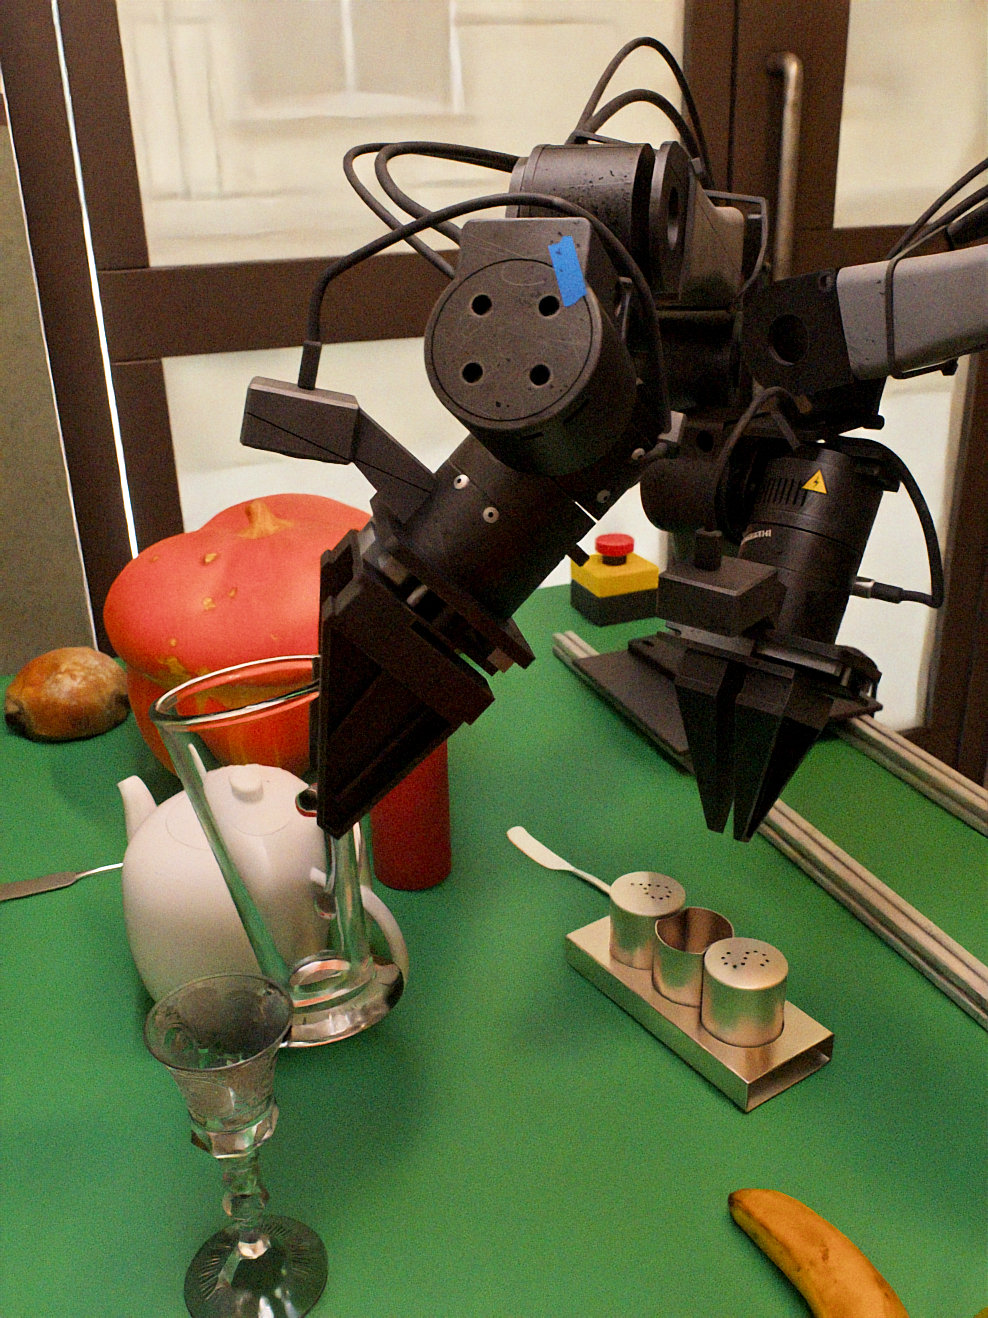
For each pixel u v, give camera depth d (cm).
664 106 62.8
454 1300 51.4
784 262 152.6
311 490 152.2
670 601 56.1
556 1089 62.7
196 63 130.4
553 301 38.8
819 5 148.6
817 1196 55.9
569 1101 61.9
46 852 85.1
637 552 171.1
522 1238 54.3
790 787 90.7
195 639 80.2
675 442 46.6
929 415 178.9
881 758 93.2
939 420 179.9
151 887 63.0
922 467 182.0
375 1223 55.2
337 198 140.3
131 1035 67.4
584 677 109.1
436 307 39.5
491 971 71.7
